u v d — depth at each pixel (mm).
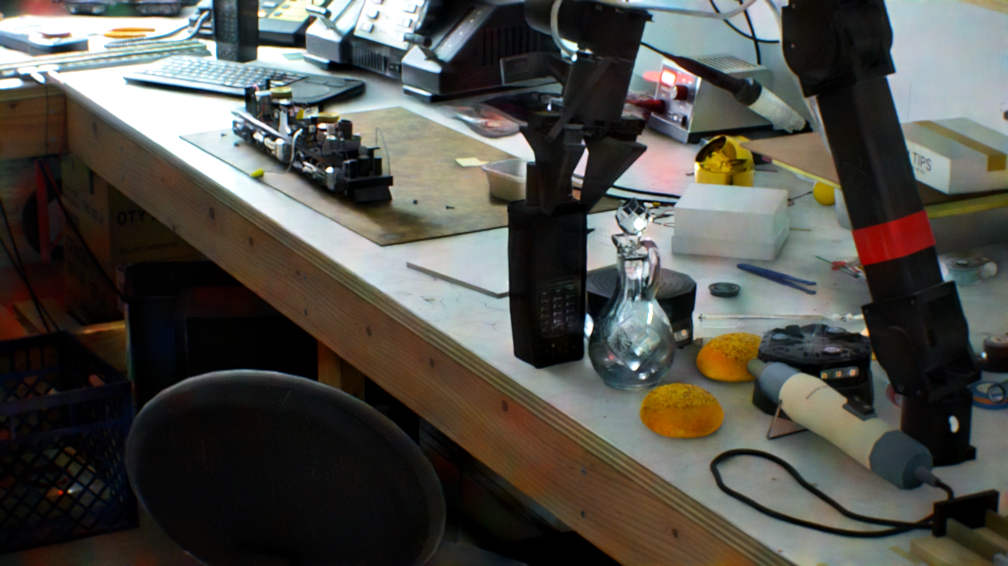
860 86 2031
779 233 2666
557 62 2277
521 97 3401
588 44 2222
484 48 3359
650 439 2124
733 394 2234
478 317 2453
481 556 2835
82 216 4775
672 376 2282
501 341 2381
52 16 3998
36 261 5787
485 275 2569
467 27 3362
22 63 3572
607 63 2217
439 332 2418
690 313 2340
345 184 2885
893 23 2954
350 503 2362
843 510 1948
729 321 2415
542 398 2231
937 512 1875
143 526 4239
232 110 3158
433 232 2739
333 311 2673
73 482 4148
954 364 2088
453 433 2423
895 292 2043
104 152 3388
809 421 2074
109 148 3363
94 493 4173
